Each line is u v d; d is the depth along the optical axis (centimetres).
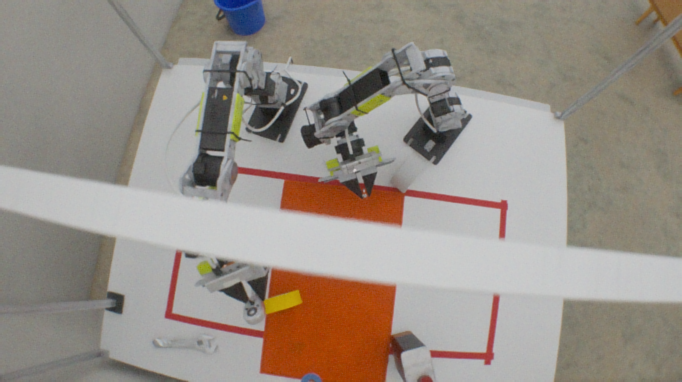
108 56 149.3
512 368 90.6
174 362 91.1
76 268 149.7
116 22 148.2
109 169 168.4
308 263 21.6
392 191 102.2
